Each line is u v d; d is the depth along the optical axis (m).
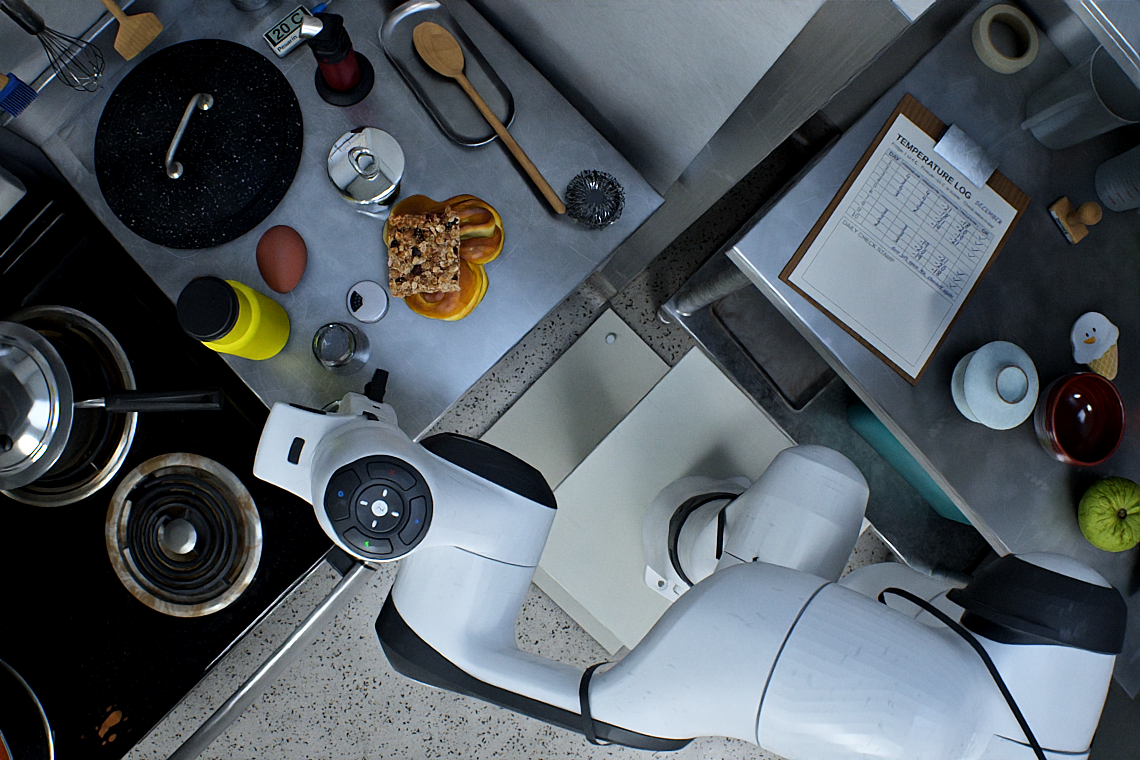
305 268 1.090
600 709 0.573
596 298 2.030
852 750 0.477
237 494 1.065
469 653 0.637
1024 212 1.187
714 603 0.538
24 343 0.940
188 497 1.048
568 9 0.962
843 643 0.494
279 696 1.928
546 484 0.684
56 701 1.032
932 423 1.159
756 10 0.682
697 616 0.539
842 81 0.664
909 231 1.165
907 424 1.156
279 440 0.720
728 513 0.910
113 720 1.038
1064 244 1.191
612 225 1.127
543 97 1.127
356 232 1.097
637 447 1.186
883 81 1.676
